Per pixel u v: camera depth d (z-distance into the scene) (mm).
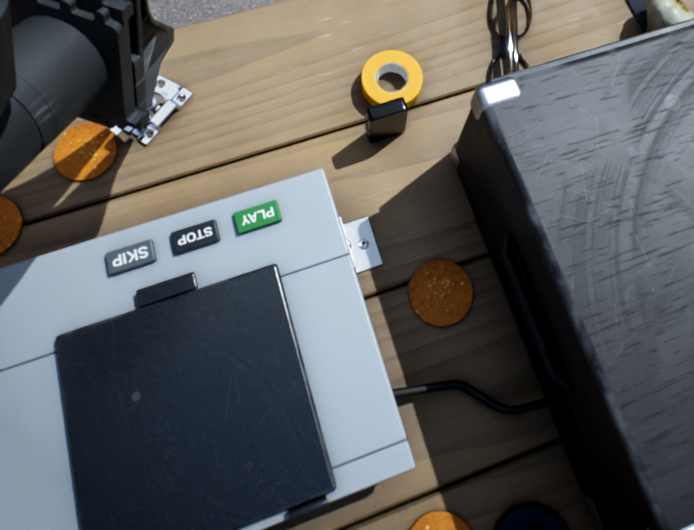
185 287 457
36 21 359
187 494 409
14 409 430
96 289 461
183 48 599
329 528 459
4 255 521
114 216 537
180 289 456
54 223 532
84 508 403
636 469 353
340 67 600
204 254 474
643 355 373
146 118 410
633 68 445
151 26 441
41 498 411
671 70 446
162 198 545
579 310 381
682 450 355
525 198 407
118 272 463
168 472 413
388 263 533
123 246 474
